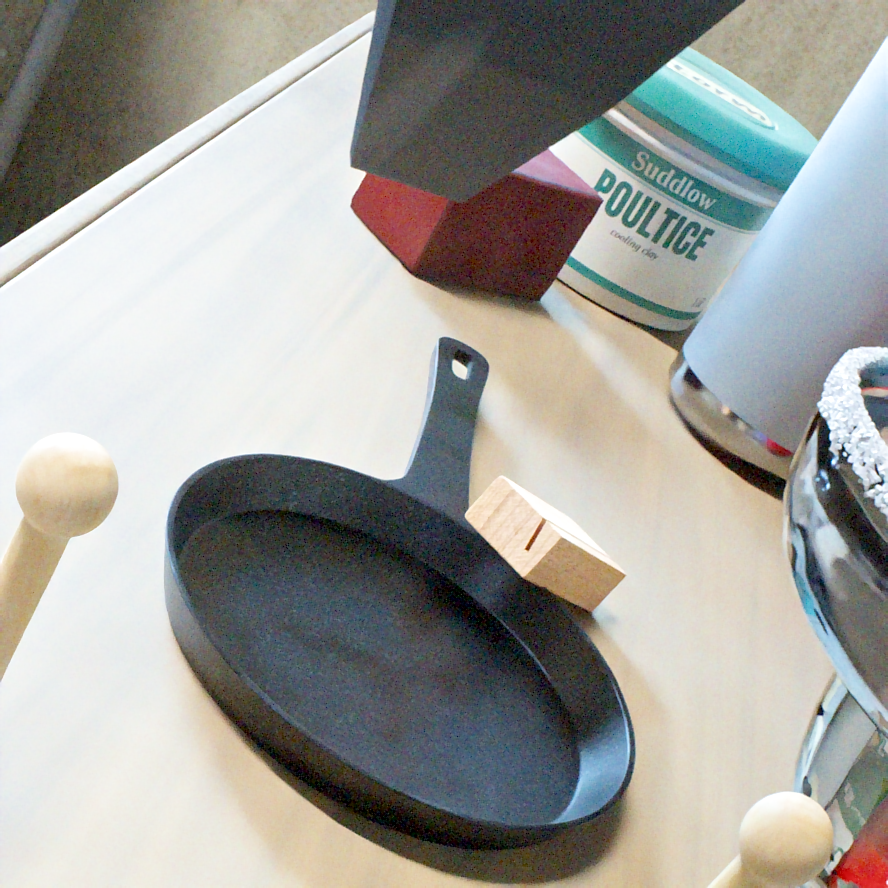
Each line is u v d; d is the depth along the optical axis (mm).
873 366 250
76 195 2042
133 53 1933
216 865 316
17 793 310
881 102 532
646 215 652
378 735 368
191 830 321
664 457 577
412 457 459
